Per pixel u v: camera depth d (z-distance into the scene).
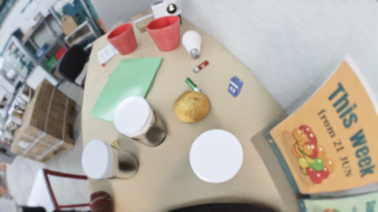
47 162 1.232
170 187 0.214
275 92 0.254
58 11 1.106
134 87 0.328
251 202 0.174
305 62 0.141
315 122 0.101
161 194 0.209
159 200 0.204
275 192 0.170
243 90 0.284
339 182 0.055
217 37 0.379
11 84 1.168
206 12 0.345
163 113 0.289
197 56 0.335
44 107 0.938
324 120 0.086
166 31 0.309
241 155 0.125
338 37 0.057
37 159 1.069
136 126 0.161
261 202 0.169
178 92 0.309
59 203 0.902
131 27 0.355
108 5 0.587
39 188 0.267
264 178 0.190
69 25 1.409
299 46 0.138
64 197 0.953
